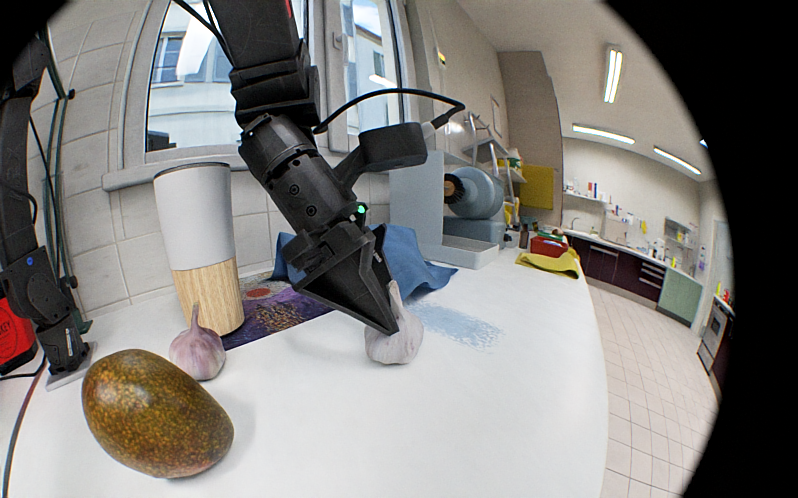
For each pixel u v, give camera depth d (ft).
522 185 5.200
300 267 0.410
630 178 5.524
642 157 4.054
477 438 0.417
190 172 0.596
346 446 0.445
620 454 1.504
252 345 0.811
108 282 1.054
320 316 1.004
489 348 0.716
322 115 1.887
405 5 1.754
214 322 0.809
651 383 2.231
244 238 1.594
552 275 1.435
